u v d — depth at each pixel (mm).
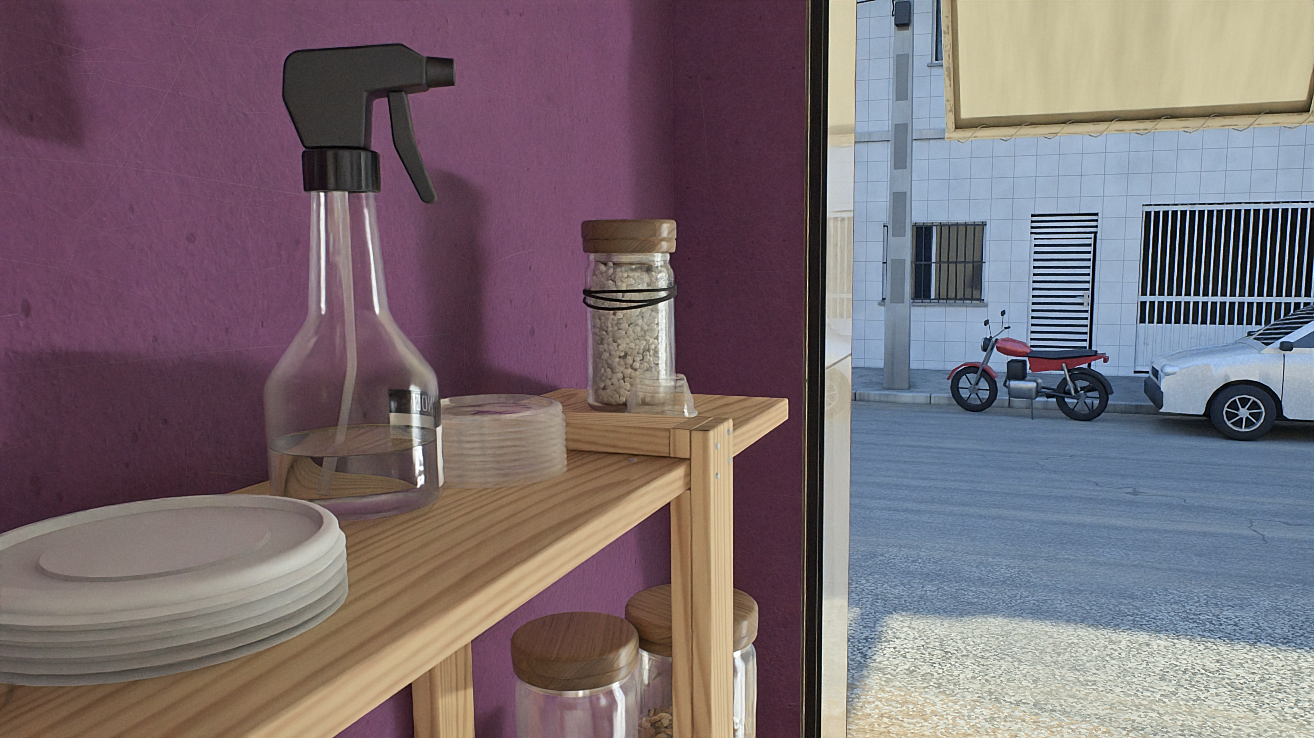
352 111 438
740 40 1056
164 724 263
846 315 1282
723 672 607
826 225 1083
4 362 399
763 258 1078
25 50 402
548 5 815
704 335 1113
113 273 444
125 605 289
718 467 582
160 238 467
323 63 434
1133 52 2602
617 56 947
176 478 481
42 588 303
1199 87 2622
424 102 659
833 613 1275
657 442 580
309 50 433
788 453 1096
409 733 670
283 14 536
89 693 282
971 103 2833
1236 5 2456
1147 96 2676
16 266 402
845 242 1257
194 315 487
